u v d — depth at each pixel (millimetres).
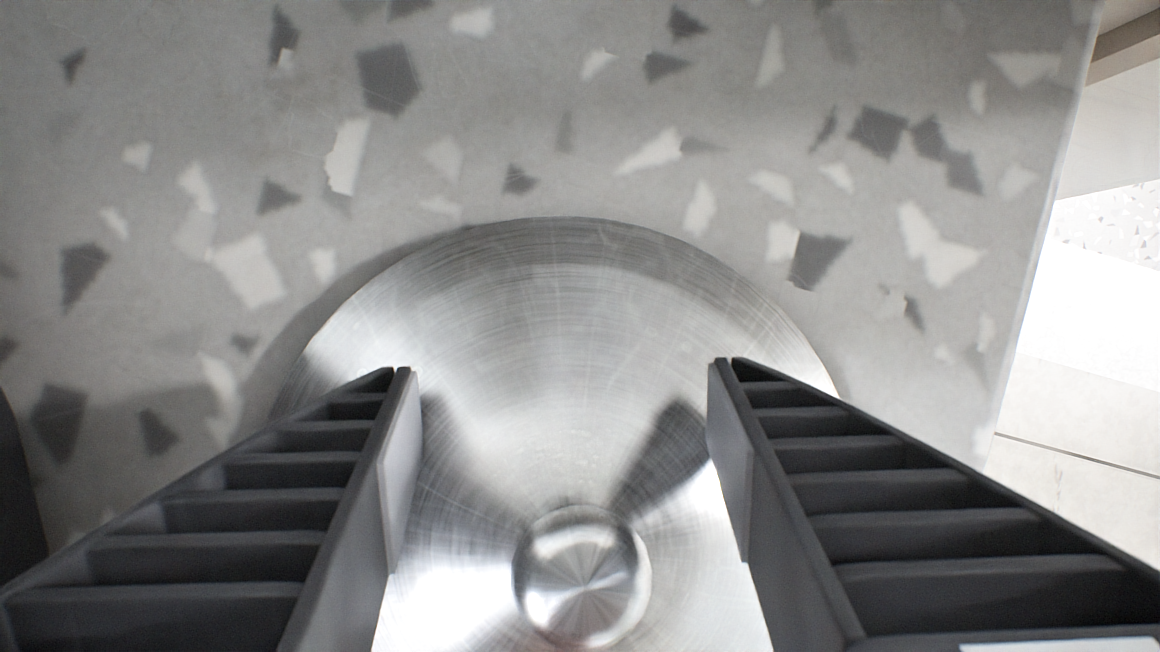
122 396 179
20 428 177
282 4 180
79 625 99
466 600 160
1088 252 1141
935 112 191
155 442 179
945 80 191
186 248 179
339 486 129
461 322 169
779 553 115
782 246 189
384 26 182
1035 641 88
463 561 160
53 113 177
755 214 188
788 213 189
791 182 189
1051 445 1141
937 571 99
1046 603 101
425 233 183
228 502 117
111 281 178
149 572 109
